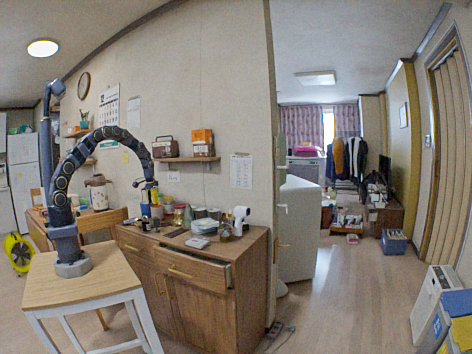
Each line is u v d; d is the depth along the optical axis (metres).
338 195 5.079
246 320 0.975
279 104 5.983
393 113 2.979
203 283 0.847
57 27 1.088
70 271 0.581
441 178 1.575
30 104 2.788
